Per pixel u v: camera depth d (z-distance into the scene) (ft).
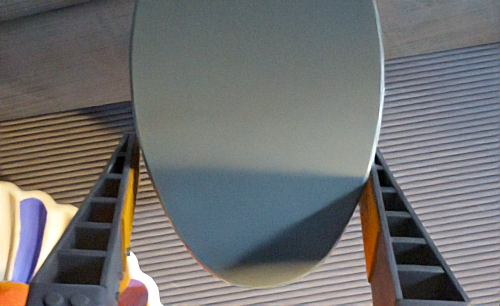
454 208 1.563
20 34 1.738
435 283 0.843
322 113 0.934
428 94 1.639
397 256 0.877
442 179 1.582
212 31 0.914
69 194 1.608
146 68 0.915
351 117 0.937
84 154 1.633
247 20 0.915
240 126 0.930
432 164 1.593
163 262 1.556
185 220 0.941
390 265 0.835
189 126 0.927
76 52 1.718
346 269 1.536
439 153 1.599
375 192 0.929
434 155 1.598
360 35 0.925
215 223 0.944
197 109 0.925
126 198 0.900
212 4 0.910
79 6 1.753
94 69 1.704
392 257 0.844
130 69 0.916
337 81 0.930
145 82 0.917
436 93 1.639
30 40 1.732
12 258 1.504
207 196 0.939
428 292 0.849
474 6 1.709
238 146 0.933
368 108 0.937
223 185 0.938
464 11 1.707
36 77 1.704
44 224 1.468
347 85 0.932
